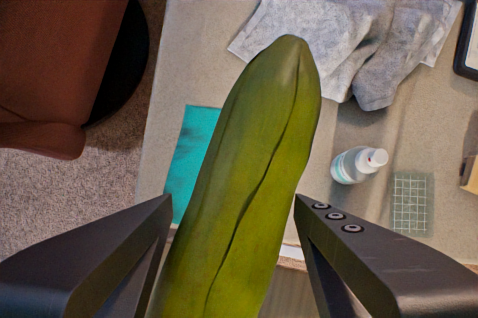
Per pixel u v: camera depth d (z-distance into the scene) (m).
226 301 0.122
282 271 0.552
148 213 0.118
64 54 0.743
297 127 0.133
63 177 1.210
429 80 0.504
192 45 0.500
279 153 0.129
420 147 0.494
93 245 0.092
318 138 0.491
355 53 0.468
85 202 1.204
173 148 0.485
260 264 0.127
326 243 0.110
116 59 1.224
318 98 0.140
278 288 0.549
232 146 0.130
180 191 0.479
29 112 0.722
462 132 0.497
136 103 1.241
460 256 0.480
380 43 0.473
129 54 1.230
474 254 0.481
